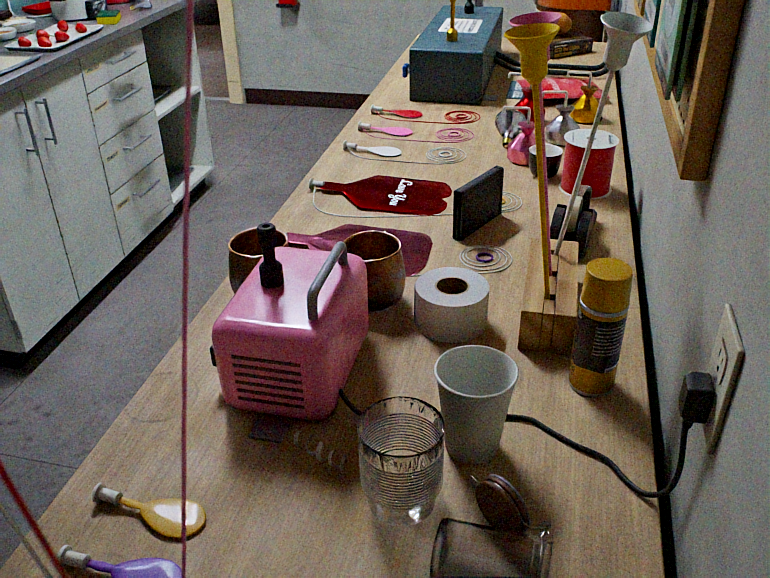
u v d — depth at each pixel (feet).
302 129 13.899
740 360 1.899
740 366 1.919
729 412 1.974
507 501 2.223
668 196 3.383
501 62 6.560
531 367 3.082
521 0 13.002
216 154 12.935
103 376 7.765
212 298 3.572
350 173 4.804
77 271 8.346
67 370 7.859
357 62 14.288
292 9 14.014
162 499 2.480
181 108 11.164
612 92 6.146
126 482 2.576
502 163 4.902
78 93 7.997
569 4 7.632
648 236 3.901
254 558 2.301
